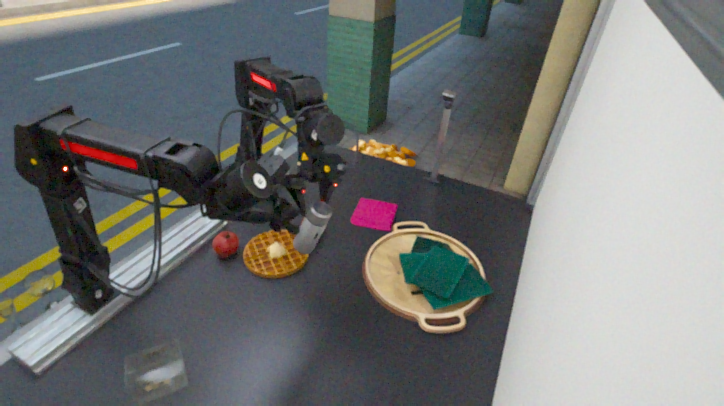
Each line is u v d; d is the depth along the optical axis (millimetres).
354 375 794
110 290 868
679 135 277
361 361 820
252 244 1069
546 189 1098
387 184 1382
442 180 1423
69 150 586
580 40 2099
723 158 207
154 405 726
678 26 255
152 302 915
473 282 985
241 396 748
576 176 661
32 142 573
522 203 1329
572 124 987
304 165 793
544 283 626
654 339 217
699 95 266
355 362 818
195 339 842
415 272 988
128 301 900
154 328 859
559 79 2240
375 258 1068
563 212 672
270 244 1080
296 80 756
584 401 289
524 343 626
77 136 573
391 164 1498
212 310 906
